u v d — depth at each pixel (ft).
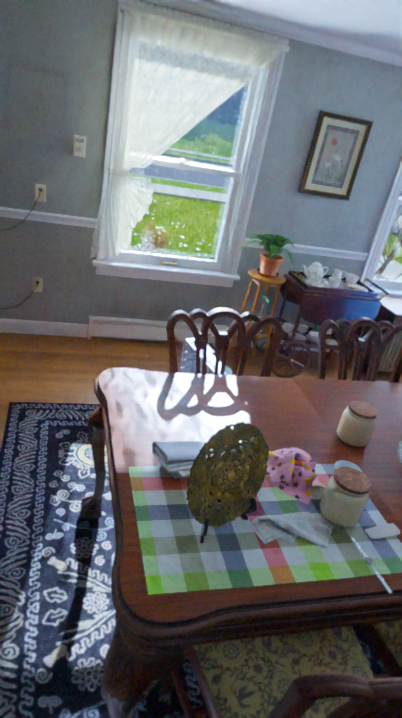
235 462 4.107
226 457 4.024
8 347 11.507
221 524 4.165
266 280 11.499
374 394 7.105
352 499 4.445
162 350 12.787
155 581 3.720
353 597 3.969
